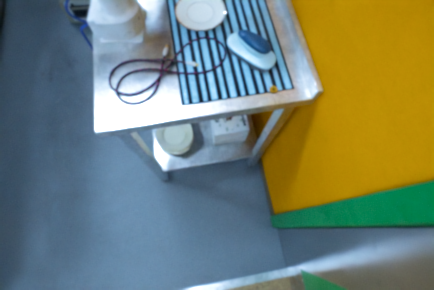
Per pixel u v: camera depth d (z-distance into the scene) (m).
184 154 1.382
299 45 0.758
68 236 1.448
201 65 0.764
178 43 0.789
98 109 0.716
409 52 0.419
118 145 1.631
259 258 1.428
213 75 0.753
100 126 0.699
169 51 0.783
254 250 1.441
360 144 0.585
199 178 1.571
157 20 0.822
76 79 1.785
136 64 0.766
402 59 0.435
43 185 1.540
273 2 0.855
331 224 0.759
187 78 0.748
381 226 0.593
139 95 0.732
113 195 1.528
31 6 1.995
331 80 0.661
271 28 0.814
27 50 1.859
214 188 1.552
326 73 0.679
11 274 1.380
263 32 0.808
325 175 0.775
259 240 1.459
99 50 0.781
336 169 0.706
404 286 0.530
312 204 0.903
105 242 1.442
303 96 0.739
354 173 0.626
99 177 1.562
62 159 1.595
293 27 0.777
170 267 1.405
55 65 1.820
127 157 1.607
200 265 1.411
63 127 1.666
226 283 1.383
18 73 1.794
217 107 0.723
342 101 0.628
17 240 1.436
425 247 0.462
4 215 1.479
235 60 0.772
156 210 1.504
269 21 0.823
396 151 0.481
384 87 0.485
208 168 1.592
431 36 0.378
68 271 1.389
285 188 1.174
